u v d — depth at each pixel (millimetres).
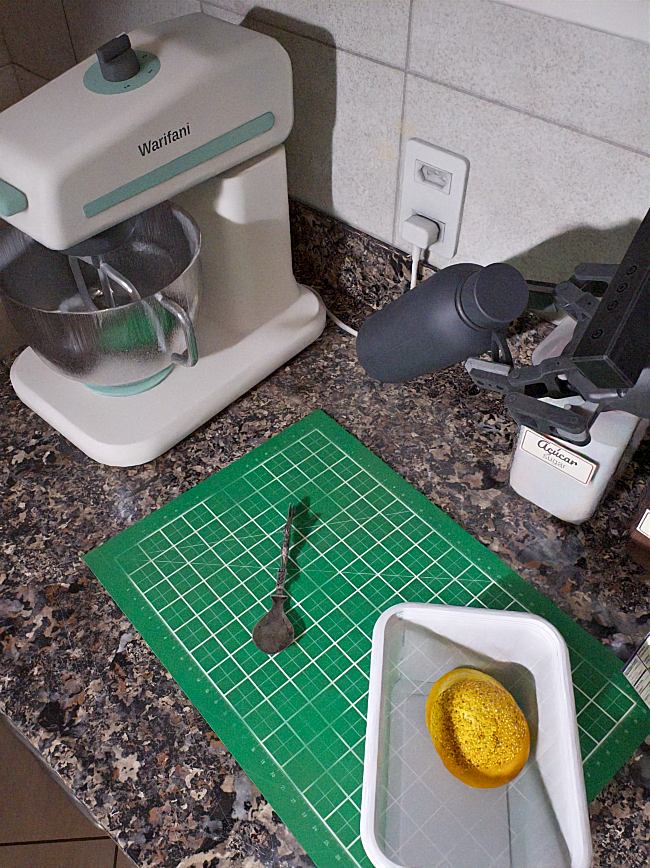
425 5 684
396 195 839
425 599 683
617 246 693
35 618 675
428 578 697
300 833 554
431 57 711
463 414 841
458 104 720
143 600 683
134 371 744
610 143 642
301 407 849
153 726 610
